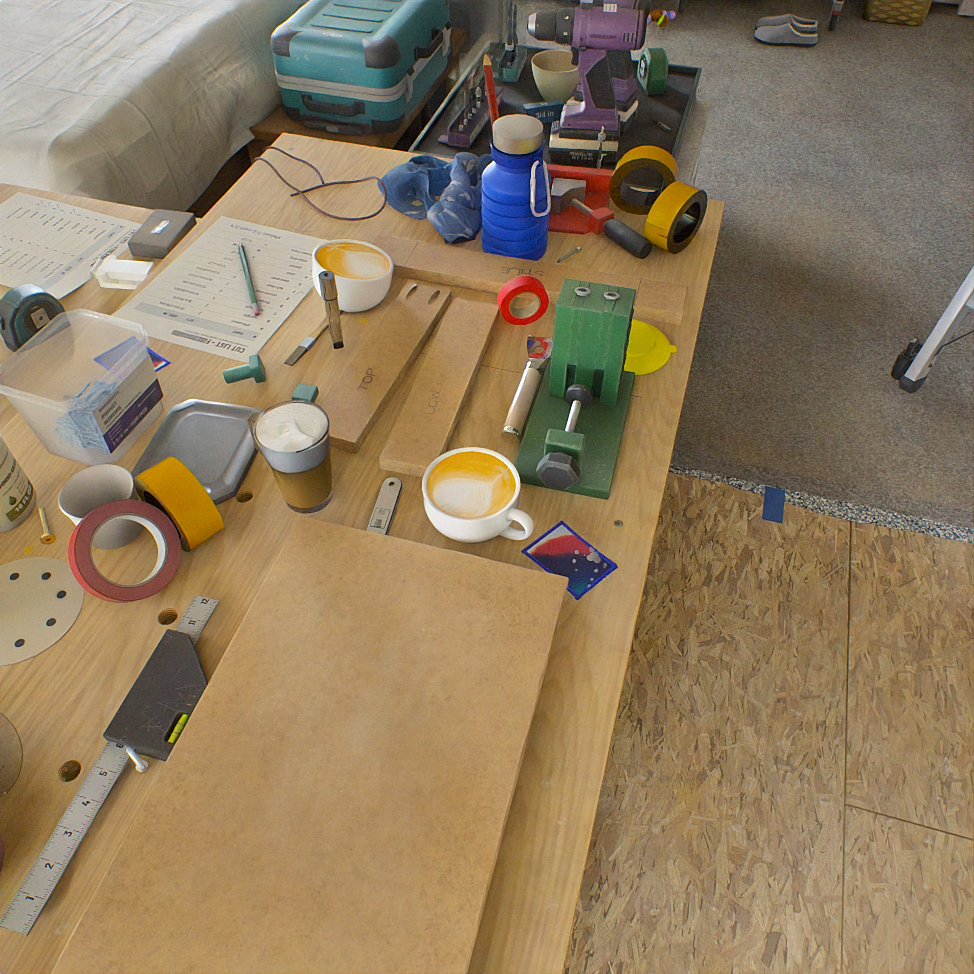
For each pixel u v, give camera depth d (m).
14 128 1.830
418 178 1.291
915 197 2.929
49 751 0.729
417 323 1.083
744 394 2.274
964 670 1.735
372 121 2.222
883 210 2.874
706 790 1.571
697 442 2.157
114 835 0.683
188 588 0.839
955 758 1.613
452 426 0.969
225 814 0.657
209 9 2.280
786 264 2.667
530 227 1.155
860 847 1.505
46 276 1.277
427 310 1.101
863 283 2.603
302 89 2.212
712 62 3.638
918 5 3.830
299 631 0.764
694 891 1.456
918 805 1.554
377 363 1.032
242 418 0.984
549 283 1.140
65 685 0.770
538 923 0.642
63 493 0.846
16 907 0.637
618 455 0.959
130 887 0.622
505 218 1.138
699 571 1.895
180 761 0.685
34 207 1.402
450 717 0.711
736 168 3.054
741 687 1.709
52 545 0.873
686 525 1.980
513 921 0.642
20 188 1.442
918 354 2.184
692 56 3.678
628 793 1.567
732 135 3.215
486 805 0.663
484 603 0.785
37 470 0.941
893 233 2.783
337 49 2.111
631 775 1.589
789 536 1.960
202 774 0.678
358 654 0.749
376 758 0.687
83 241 1.338
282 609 0.780
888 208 2.883
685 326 1.111
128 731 0.720
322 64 2.146
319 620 0.772
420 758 0.687
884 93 3.451
